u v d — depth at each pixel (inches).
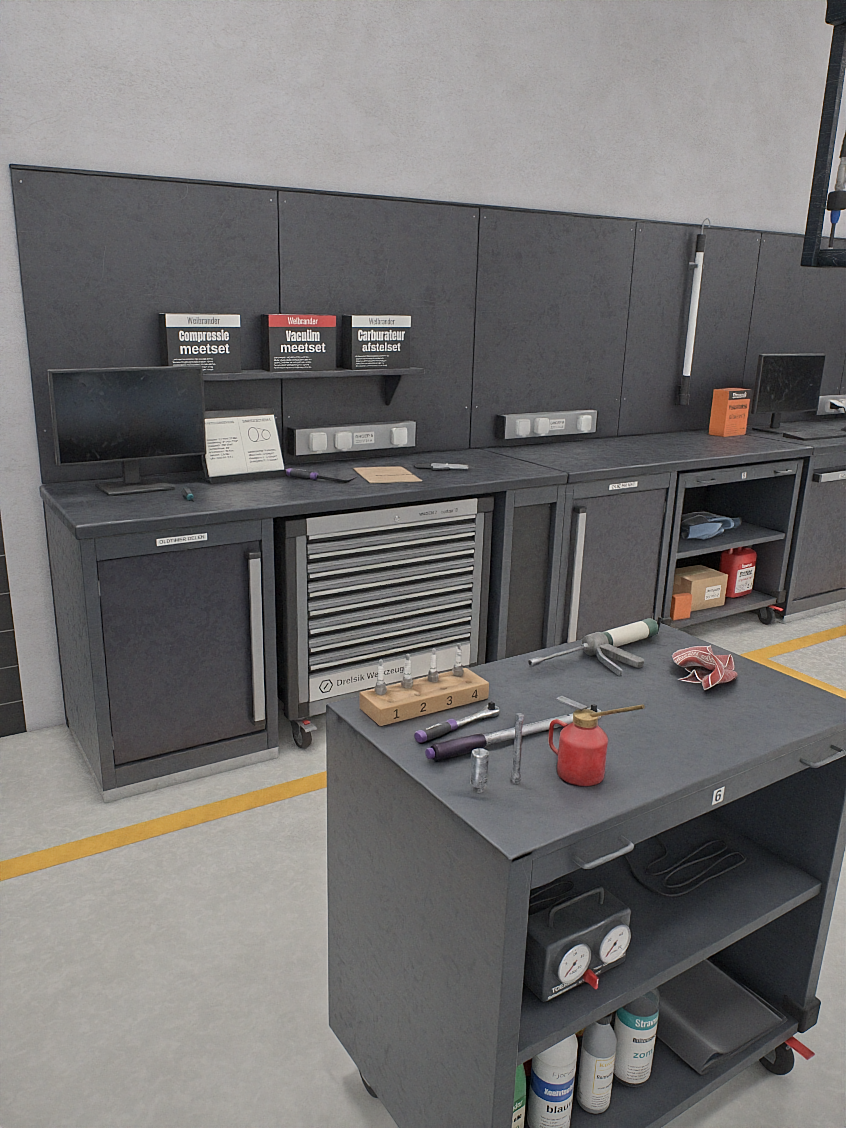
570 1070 63.82
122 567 111.71
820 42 187.66
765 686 72.79
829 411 216.54
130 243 125.60
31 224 118.41
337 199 139.94
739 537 180.27
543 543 149.40
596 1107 67.50
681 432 193.83
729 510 196.00
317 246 140.28
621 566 159.98
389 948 64.57
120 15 118.03
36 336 122.40
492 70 149.05
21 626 132.64
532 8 149.87
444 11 141.80
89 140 120.12
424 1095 63.17
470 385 162.75
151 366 131.71
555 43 154.01
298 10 129.92
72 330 124.64
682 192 178.43
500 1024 53.32
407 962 62.42
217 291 133.89
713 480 165.28
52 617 134.73
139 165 124.26
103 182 121.65
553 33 153.27
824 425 211.17
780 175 191.90
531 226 160.50
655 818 56.62
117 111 120.97
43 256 120.20
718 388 198.20
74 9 115.07
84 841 110.46
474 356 161.51
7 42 112.20
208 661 121.55
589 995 60.70
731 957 82.82
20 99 114.62
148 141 124.04
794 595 191.21
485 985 53.91
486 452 162.93
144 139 123.70
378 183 143.75
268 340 135.82
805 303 206.23
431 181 148.62
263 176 133.75
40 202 118.27
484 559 142.71
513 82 151.74
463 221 152.88
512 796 55.89
